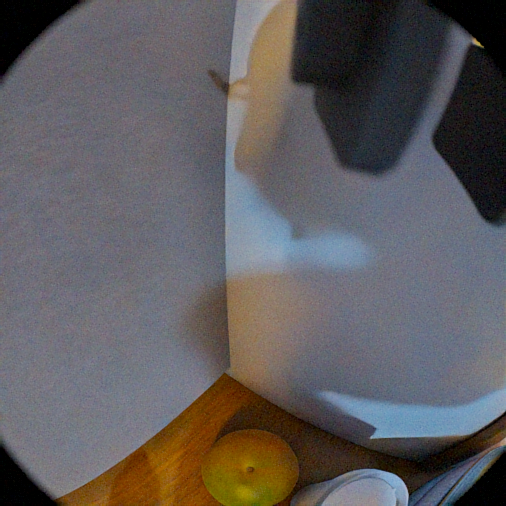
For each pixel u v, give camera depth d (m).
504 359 0.054
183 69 0.077
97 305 0.092
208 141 0.116
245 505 0.089
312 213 0.117
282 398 0.233
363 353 0.133
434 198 0.072
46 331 0.065
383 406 0.139
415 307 0.097
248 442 0.145
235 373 0.277
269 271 0.156
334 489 0.077
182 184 0.115
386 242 0.097
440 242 0.077
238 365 0.258
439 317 0.088
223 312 0.205
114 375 0.111
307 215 0.119
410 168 0.074
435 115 0.053
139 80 0.063
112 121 0.065
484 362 0.068
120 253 0.097
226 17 0.069
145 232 0.106
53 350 0.069
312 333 0.155
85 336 0.088
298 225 0.126
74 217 0.069
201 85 0.091
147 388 0.143
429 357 0.099
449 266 0.077
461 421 0.083
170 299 0.140
